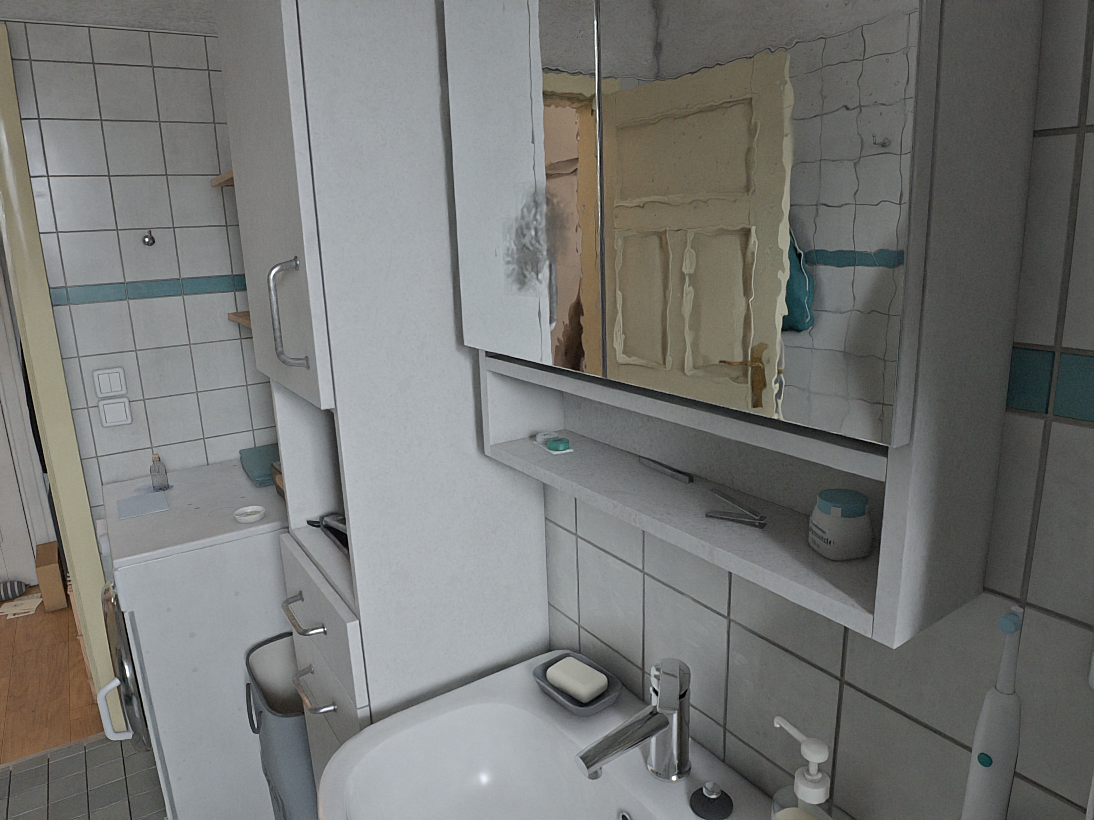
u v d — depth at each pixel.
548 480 0.857
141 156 2.007
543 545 1.144
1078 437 0.495
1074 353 0.491
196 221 2.117
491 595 1.104
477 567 1.081
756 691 0.803
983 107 0.444
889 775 0.669
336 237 0.878
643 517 0.716
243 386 2.277
